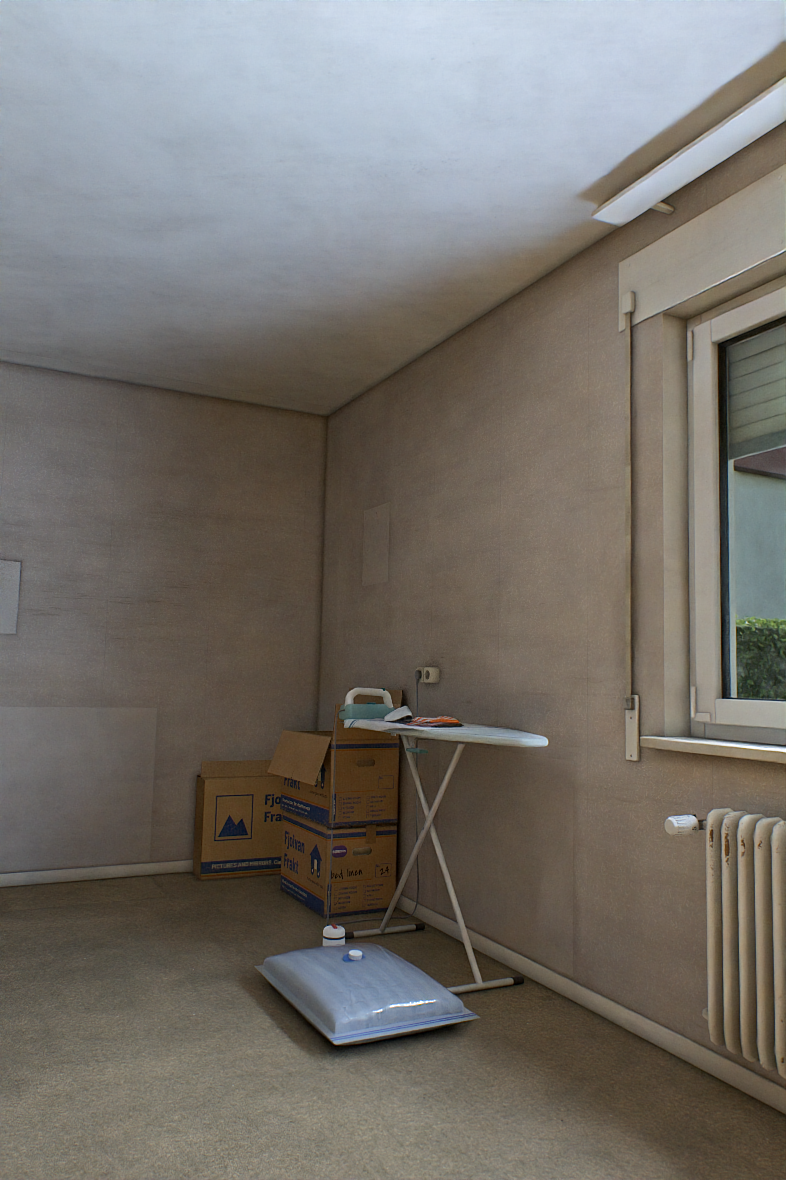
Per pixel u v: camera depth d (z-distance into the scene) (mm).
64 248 3175
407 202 2810
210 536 4775
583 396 3038
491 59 2155
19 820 4239
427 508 3985
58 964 3101
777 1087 2168
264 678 4854
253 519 4895
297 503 5023
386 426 4425
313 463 5087
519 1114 2112
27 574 4339
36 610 4345
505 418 3464
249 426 4925
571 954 2902
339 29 2067
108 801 4432
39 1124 2014
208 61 2186
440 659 3792
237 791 4508
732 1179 1859
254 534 4891
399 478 4257
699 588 2614
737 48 2099
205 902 3980
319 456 5108
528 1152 1944
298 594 4983
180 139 2508
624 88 2248
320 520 5080
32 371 4422
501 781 3324
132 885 4263
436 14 2013
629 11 1991
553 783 3045
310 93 2296
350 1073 2306
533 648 3199
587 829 2872
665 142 2468
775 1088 2173
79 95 2328
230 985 2932
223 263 3259
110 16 2045
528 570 3259
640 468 2761
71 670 4398
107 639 4489
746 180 2459
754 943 2130
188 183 2732
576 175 2638
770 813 2250
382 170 2636
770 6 1968
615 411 2884
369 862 3876
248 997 2828
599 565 2905
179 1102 2130
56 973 3010
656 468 2698
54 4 2013
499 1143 1978
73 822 4349
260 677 4844
